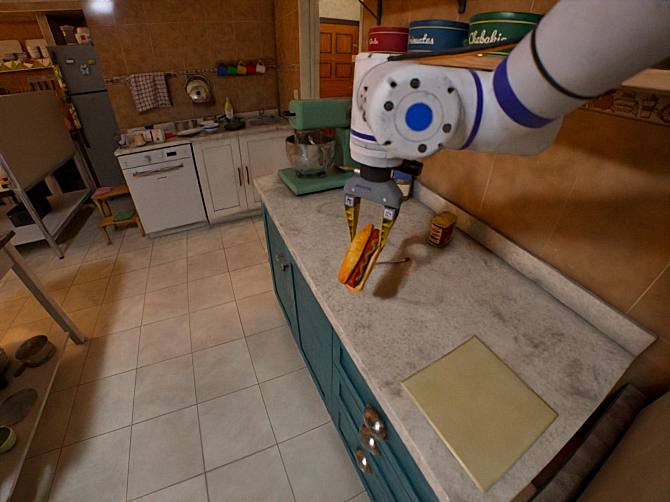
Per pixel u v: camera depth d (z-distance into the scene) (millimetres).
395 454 559
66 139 2458
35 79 2557
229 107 2521
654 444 307
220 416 1186
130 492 888
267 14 2288
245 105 2660
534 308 647
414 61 354
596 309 577
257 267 2135
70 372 1281
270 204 1094
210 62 2305
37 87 2600
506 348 552
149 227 2289
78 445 999
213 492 924
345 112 1112
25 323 1519
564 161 598
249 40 2348
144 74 2063
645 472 270
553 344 553
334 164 1375
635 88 330
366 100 288
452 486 348
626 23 132
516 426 414
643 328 494
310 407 1255
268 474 996
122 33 1887
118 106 2140
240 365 1430
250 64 2455
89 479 903
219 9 2105
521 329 593
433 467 371
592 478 392
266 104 2749
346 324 619
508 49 477
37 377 1116
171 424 1129
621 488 283
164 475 953
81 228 2560
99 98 2513
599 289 579
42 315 1588
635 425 418
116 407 1161
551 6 521
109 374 1301
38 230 2093
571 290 629
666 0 112
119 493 880
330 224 974
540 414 428
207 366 1407
